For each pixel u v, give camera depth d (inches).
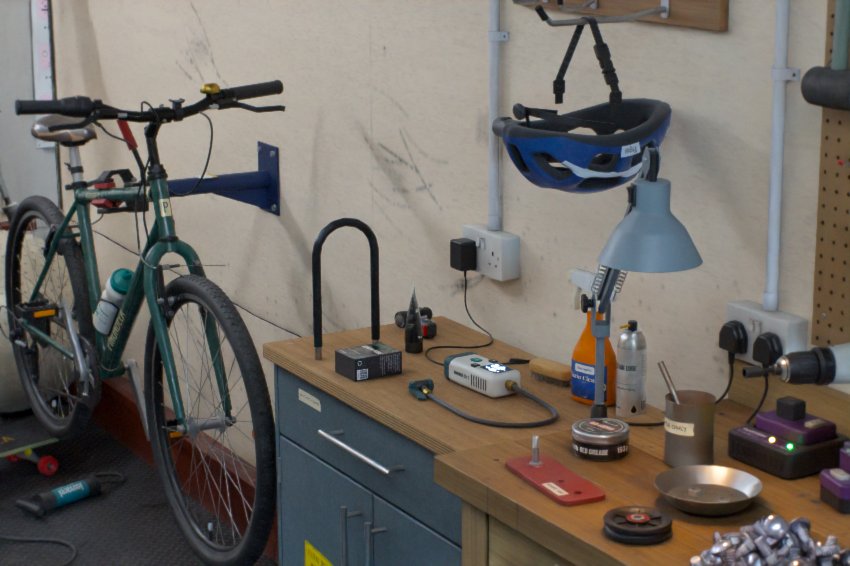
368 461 120.34
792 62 107.10
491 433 114.17
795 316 109.34
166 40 191.67
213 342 152.57
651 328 122.68
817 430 100.90
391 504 121.93
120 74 204.89
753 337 110.86
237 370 186.12
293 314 172.52
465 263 137.99
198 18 183.49
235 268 183.26
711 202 115.37
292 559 137.07
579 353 119.45
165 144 195.63
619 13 120.18
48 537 186.73
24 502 192.54
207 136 185.28
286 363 131.65
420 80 145.79
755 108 110.51
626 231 90.12
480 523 102.73
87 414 178.35
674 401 102.44
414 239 149.96
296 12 163.83
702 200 116.14
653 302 122.11
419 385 122.22
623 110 117.99
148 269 151.62
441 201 145.28
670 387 102.42
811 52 105.57
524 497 97.46
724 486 97.60
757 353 109.32
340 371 126.77
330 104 160.23
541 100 130.88
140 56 198.80
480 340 135.47
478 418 116.13
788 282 109.88
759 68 109.73
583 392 119.65
